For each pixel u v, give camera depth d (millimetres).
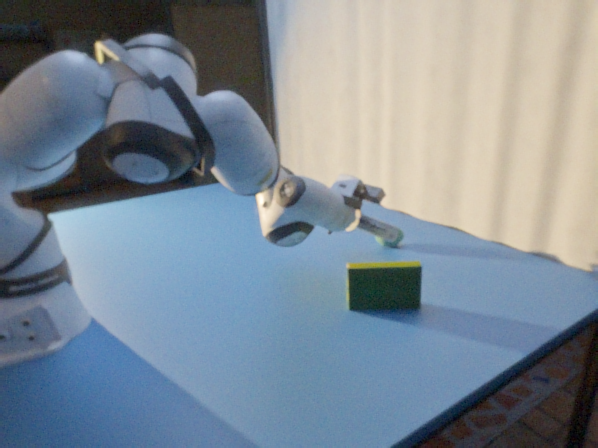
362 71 1366
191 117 551
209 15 3398
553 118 892
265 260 1054
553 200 942
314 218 830
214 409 585
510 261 970
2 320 703
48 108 514
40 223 712
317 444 519
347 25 1363
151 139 505
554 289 840
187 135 546
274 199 816
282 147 1917
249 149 606
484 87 1015
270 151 653
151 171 528
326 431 538
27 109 522
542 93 899
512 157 996
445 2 1041
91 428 565
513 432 1396
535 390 1571
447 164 1159
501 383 659
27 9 4541
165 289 935
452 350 677
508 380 666
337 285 908
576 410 956
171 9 3242
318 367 656
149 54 551
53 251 739
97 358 710
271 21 1764
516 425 1422
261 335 747
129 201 1670
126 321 817
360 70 1377
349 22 1354
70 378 665
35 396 630
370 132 1396
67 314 764
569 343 1818
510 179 1014
